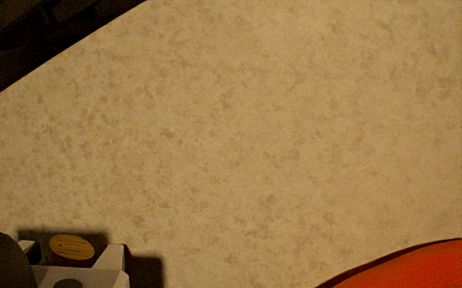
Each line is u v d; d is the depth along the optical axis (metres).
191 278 0.199
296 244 0.190
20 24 0.867
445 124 0.174
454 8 0.165
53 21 0.769
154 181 0.193
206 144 0.187
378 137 0.178
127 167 0.193
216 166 0.188
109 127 0.190
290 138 0.182
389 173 0.180
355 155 0.180
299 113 0.180
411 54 0.170
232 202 0.190
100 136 0.192
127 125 0.189
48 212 0.202
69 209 0.200
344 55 0.174
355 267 0.189
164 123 0.187
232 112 0.183
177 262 0.199
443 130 0.174
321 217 0.187
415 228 0.183
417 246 0.184
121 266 0.170
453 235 0.182
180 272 0.199
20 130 0.196
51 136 0.194
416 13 0.167
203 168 0.189
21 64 0.820
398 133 0.177
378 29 0.170
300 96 0.179
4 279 0.093
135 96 0.187
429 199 0.180
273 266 0.194
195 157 0.188
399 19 0.168
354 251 0.188
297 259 0.192
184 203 0.193
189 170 0.190
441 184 0.178
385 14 0.169
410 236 0.184
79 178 0.197
